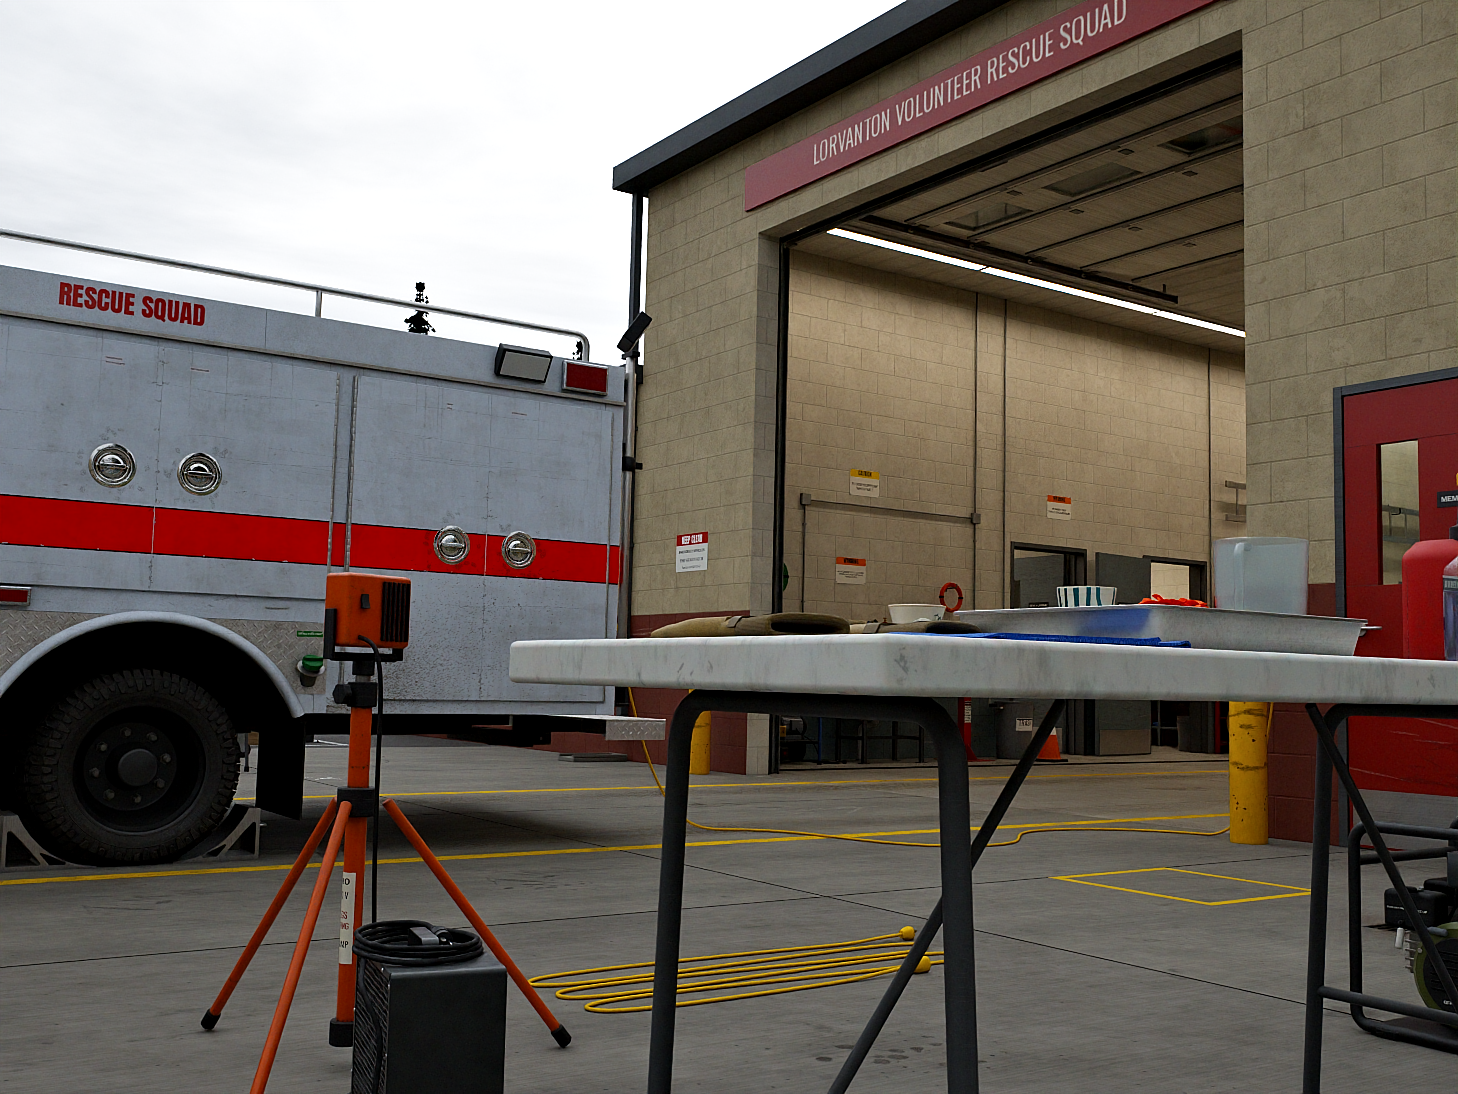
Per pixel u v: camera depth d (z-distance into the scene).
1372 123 6.662
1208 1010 3.133
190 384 5.102
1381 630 6.450
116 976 3.219
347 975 2.523
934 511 13.676
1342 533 6.634
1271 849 6.352
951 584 13.621
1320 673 1.314
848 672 1.047
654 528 11.792
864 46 9.496
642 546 11.933
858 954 3.683
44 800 4.836
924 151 9.298
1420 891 2.932
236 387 5.194
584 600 5.961
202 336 5.150
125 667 5.587
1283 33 7.098
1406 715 2.081
